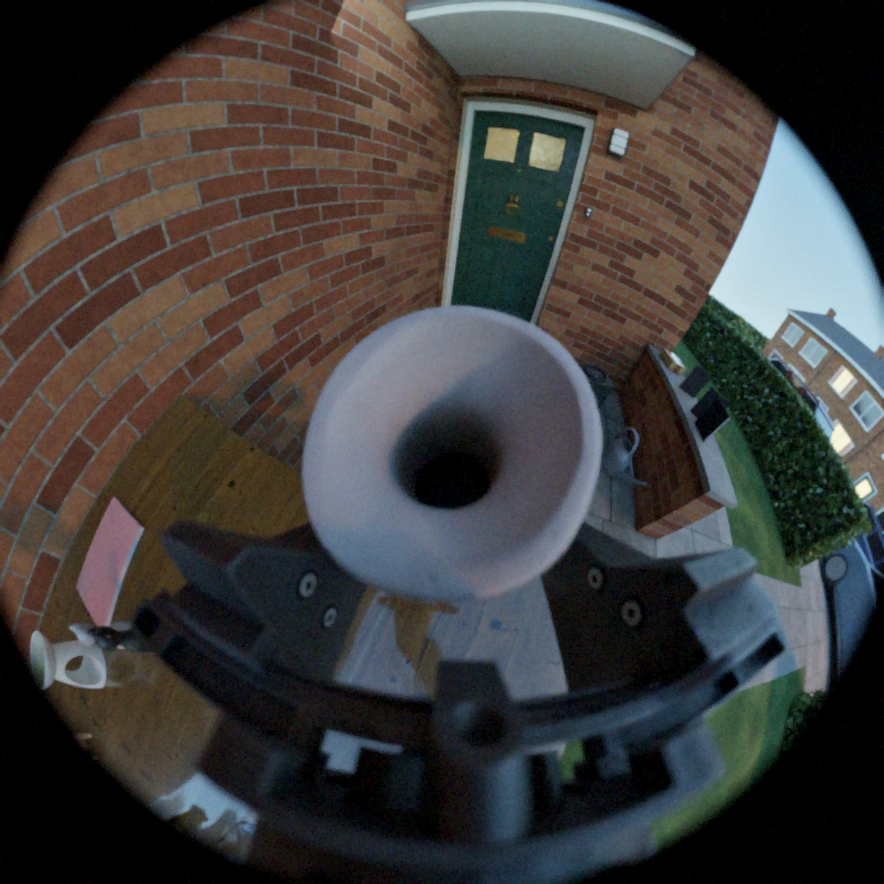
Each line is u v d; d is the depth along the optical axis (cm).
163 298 29.8
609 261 116.7
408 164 77.8
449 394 7.3
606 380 142.8
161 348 34.8
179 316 36.3
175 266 28.6
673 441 99.1
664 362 125.1
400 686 17.8
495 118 75.8
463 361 6.5
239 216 36.3
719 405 70.2
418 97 46.3
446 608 24.0
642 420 137.4
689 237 71.7
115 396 25.7
